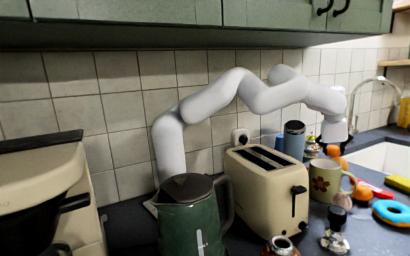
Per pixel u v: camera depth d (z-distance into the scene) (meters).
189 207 0.390
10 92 0.588
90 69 0.661
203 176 0.468
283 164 0.611
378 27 0.723
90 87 0.670
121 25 0.404
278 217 0.523
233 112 0.928
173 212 0.393
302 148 0.813
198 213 0.396
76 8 0.352
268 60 0.957
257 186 0.532
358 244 0.533
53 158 0.322
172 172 0.665
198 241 0.400
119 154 0.750
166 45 0.693
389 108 1.507
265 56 0.945
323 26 0.608
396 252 0.504
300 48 1.032
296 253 0.428
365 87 1.328
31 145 0.382
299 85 0.601
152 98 0.762
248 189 0.568
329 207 0.519
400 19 1.367
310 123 1.165
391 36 1.360
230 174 0.657
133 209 0.733
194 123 0.648
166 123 0.622
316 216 0.643
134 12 0.390
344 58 1.186
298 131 0.760
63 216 0.422
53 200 0.293
